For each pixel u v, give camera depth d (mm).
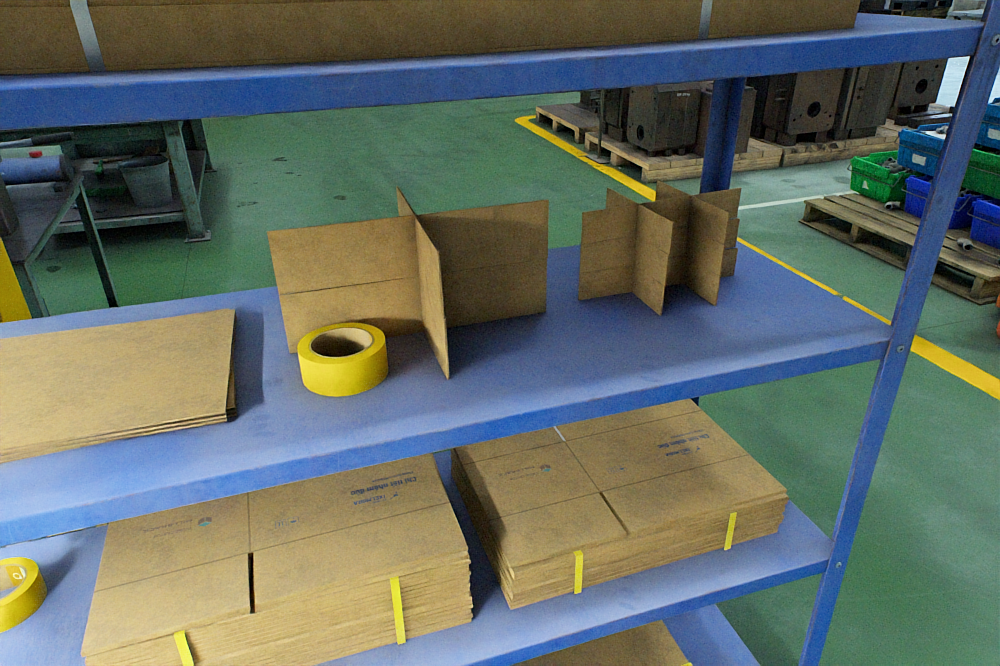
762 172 5239
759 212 4454
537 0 707
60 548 1250
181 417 826
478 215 982
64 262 3899
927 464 2277
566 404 869
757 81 5474
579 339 1012
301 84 613
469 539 1245
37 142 2477
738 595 1164
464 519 1288
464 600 1064
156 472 767
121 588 977
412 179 5252
